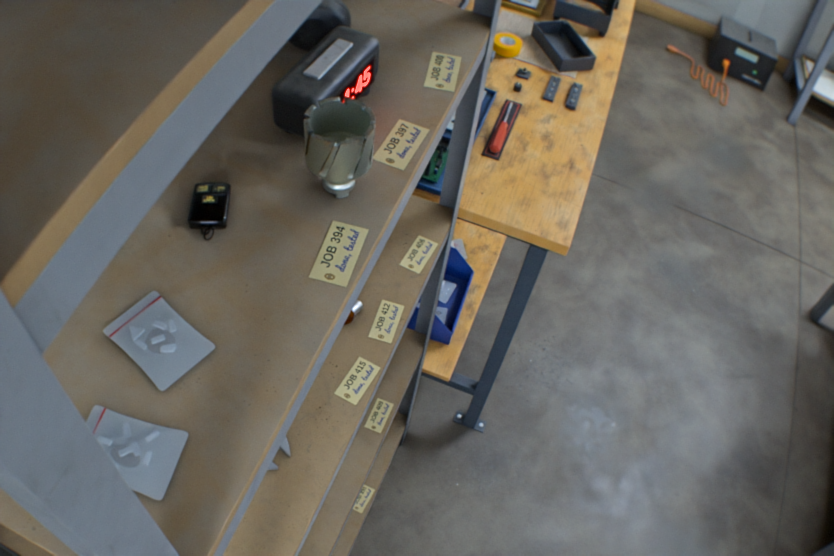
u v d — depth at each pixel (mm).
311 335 609
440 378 1836
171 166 262
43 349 227
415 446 1960
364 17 849
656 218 2398
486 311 2187
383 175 705
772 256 2325
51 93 237
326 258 650
